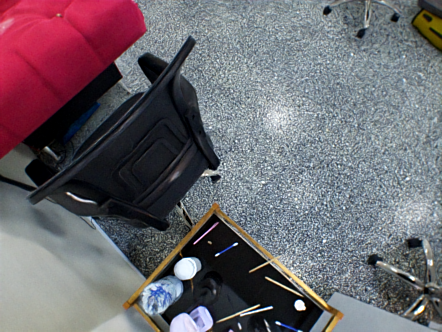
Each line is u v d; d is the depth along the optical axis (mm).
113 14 658
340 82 1635
